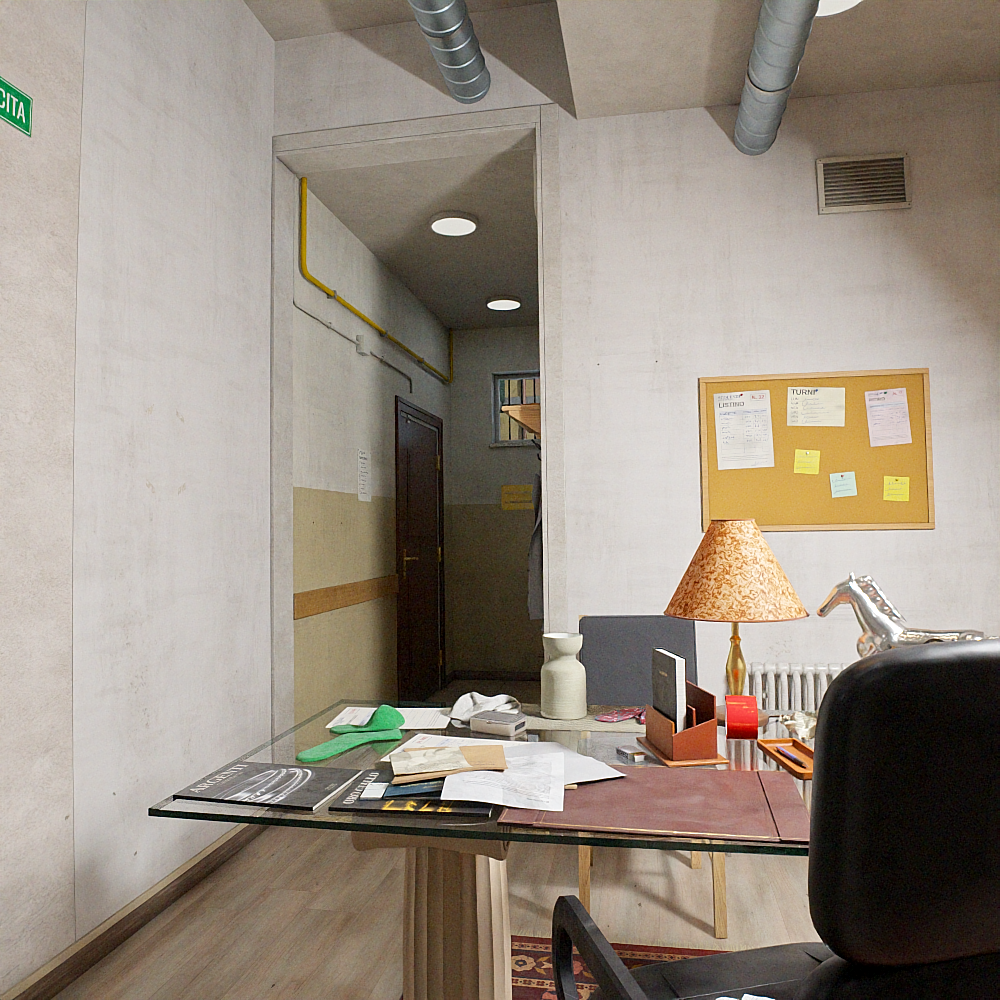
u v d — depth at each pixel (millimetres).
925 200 2862
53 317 2070
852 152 2917
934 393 2832
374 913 2444
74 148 2151
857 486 2860
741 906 2449
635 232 3057
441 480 6029
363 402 4414
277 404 3325
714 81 2847
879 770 578
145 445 2457
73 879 2086
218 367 2897
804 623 2885
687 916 2394
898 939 593
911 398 2836
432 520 5783
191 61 2735
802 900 2477
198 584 2737
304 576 3600
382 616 4655
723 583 1773
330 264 3975
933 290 2846
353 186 3700
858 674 592
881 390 2856
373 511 4541
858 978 608
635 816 1248
